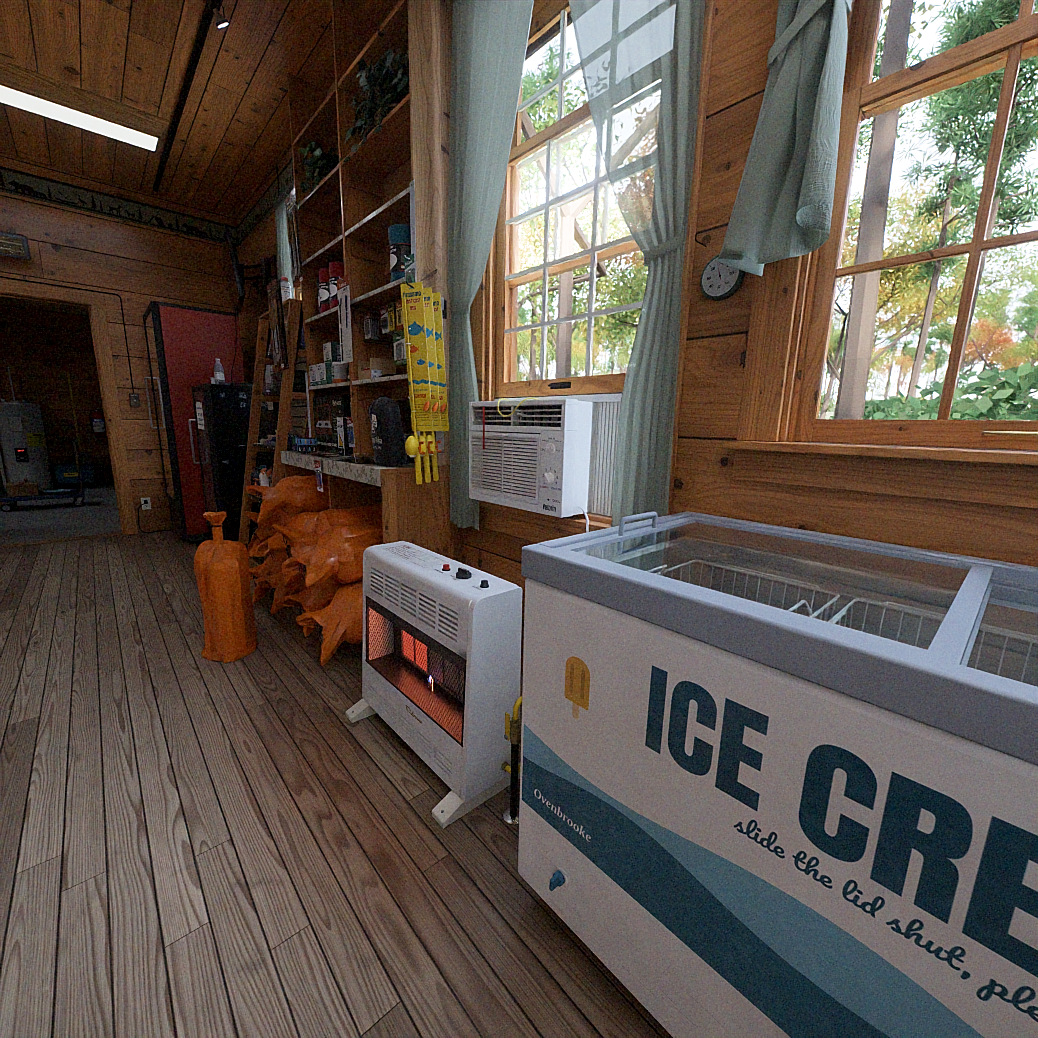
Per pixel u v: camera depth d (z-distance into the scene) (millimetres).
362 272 2467
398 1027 863
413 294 1794
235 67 2638
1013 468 888
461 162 1842
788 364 1163
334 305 2635
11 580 3135
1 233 3492
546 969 960
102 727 1676
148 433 4402
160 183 3966
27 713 1745
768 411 1194
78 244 3899
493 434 1796
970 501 937
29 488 5424
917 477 993
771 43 1111
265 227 3968
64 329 6976
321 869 1163
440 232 1977
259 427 3796
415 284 1783
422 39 1800
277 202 3484
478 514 2048
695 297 1316
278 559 2830
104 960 959
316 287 2942
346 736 1655
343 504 2599
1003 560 924
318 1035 849
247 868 1162
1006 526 915
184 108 2997
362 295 2311
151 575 3292
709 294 1268
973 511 947
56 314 6896
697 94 1150
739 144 1187
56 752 1547
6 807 1327
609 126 1341
